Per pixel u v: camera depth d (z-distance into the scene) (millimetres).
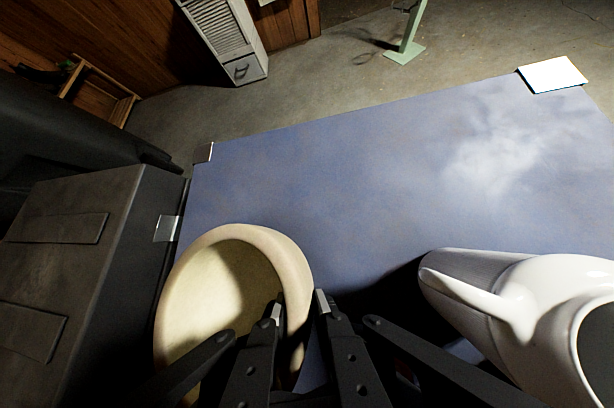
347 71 1030
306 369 130
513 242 119
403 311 125
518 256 71
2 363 257
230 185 213
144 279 311
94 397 241
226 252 136
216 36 966
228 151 235
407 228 141
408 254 135
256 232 101
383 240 143
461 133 153
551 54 719
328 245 155
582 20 727
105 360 254
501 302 54
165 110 1523
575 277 54
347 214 159
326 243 156
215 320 125
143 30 1163
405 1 1079
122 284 280
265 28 1170
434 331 116
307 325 81
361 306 133
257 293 145
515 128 142
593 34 697
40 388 222
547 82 144
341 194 167
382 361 57
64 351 230
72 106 811
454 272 89
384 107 185
